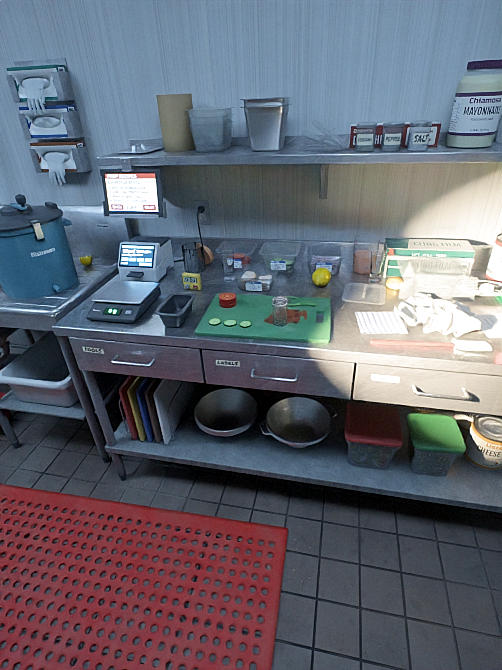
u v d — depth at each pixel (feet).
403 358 3.893
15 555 5.393
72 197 6.528
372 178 5.408
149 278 5.608
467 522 5.522
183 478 6.349
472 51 4.489
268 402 6.607
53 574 5.107
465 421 5.795
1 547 5.446
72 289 5.740
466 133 4.317
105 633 4.519
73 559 5.263
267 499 5.961
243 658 4.267
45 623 4.630
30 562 5.289
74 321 4.770
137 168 5.094
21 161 6.383
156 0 4.868
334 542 5.356
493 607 4.629
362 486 5.152
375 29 4.569
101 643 4.438
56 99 5.527
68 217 6.520
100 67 5.401
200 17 4.864
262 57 4.945
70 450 6.958
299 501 5.910
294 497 5.972
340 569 5.051
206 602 4.752
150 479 6.359
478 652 4.259
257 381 4.464
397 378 4.038
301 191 5.698
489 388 3.872
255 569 5.058
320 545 5.341
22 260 5.224
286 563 5.143
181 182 6.004
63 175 5.971
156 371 4.720
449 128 4.494
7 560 5.287
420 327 4.331
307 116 5.181
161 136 5.710
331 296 5.064
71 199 6.551
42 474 6.547
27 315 5.022
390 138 4.355
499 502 4.870
